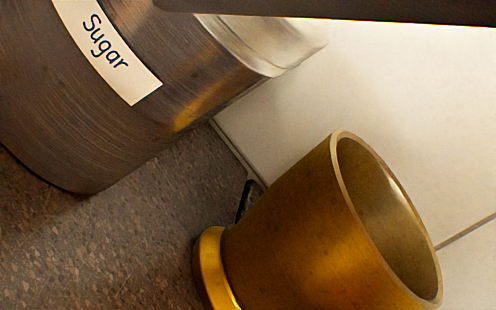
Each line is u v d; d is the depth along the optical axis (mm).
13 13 447
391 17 59
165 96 449
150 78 440
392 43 632
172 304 513
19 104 451
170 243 543
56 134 457
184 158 607
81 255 470
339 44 636
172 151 599
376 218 587
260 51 440
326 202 505
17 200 451
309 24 449
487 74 633
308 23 449
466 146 654
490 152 654
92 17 432
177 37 431
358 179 581
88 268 469
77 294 452
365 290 505
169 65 438
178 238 553
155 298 503
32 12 442
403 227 583
